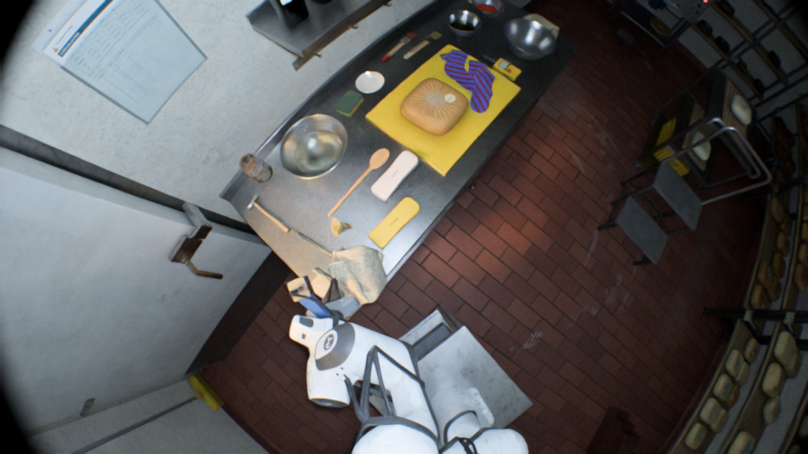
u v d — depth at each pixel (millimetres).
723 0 1309
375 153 962
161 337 864
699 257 1778
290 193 952
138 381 826
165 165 608
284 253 916
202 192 809
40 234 285
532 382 1643
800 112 1278
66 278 378
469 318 1725
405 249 919
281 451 1534
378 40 1004
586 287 1752
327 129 945
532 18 1089
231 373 1639
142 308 692
